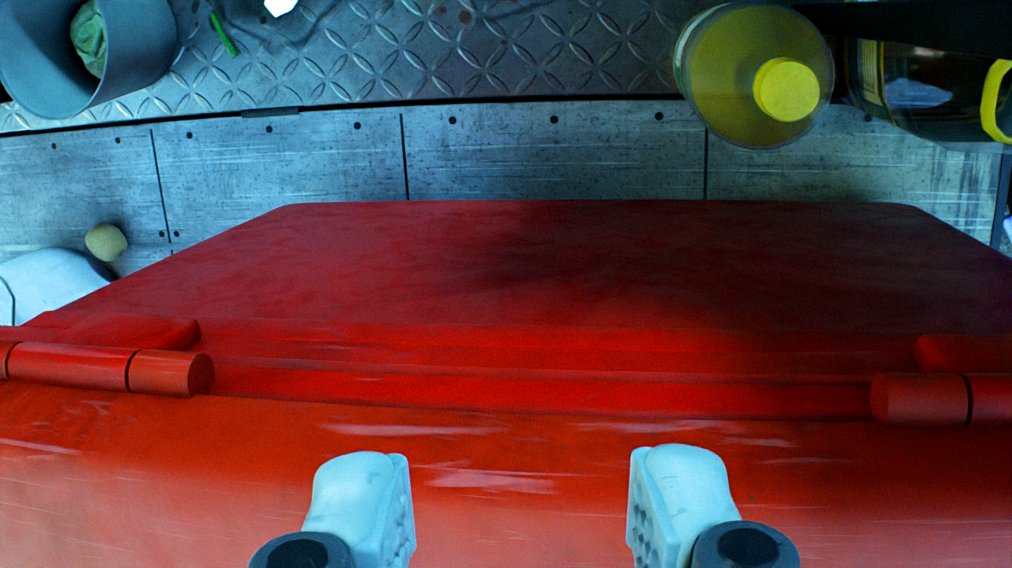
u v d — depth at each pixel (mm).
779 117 398
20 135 858
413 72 741
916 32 352
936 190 683
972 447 223
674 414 269
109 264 893
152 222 859
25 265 819
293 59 758
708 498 94
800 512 211
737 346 316
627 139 726
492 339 338
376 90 754
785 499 213
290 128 786
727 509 93
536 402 280
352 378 307
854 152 688
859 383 281
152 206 851
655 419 259
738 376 291
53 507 264
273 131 790
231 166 814
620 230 565
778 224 564
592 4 687
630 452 240
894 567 206
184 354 296
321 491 99
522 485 230
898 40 379
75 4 744
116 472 254
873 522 206
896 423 239
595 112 723
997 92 382
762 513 213
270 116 785
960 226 690
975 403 232
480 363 315
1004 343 273
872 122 674
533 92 727
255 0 743
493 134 749
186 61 780
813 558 210
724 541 84
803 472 221
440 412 273
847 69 588
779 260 471
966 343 276
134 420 274
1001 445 222
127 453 256
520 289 438
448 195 780
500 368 309
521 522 225
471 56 725
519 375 307
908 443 230
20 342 317
